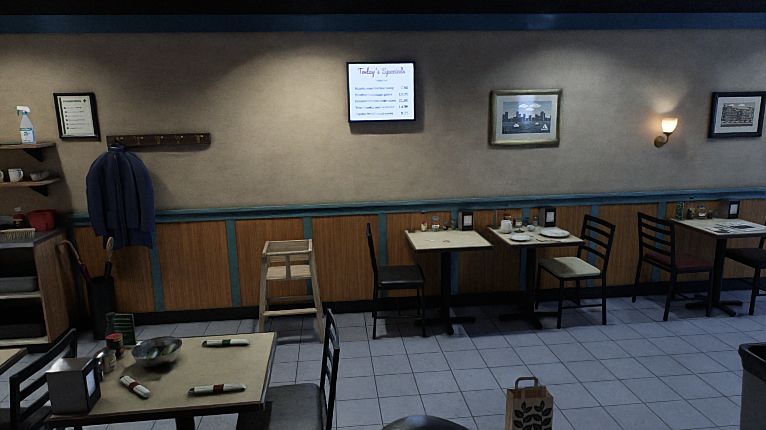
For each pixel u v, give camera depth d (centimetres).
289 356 370.8
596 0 414.5
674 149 448.4
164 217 413.7
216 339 234.1
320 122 413.1
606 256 400.7
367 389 325.3
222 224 420.4
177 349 209.4
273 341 231.0
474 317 423.3
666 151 448.0
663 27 423.8
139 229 403.7
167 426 291.5
